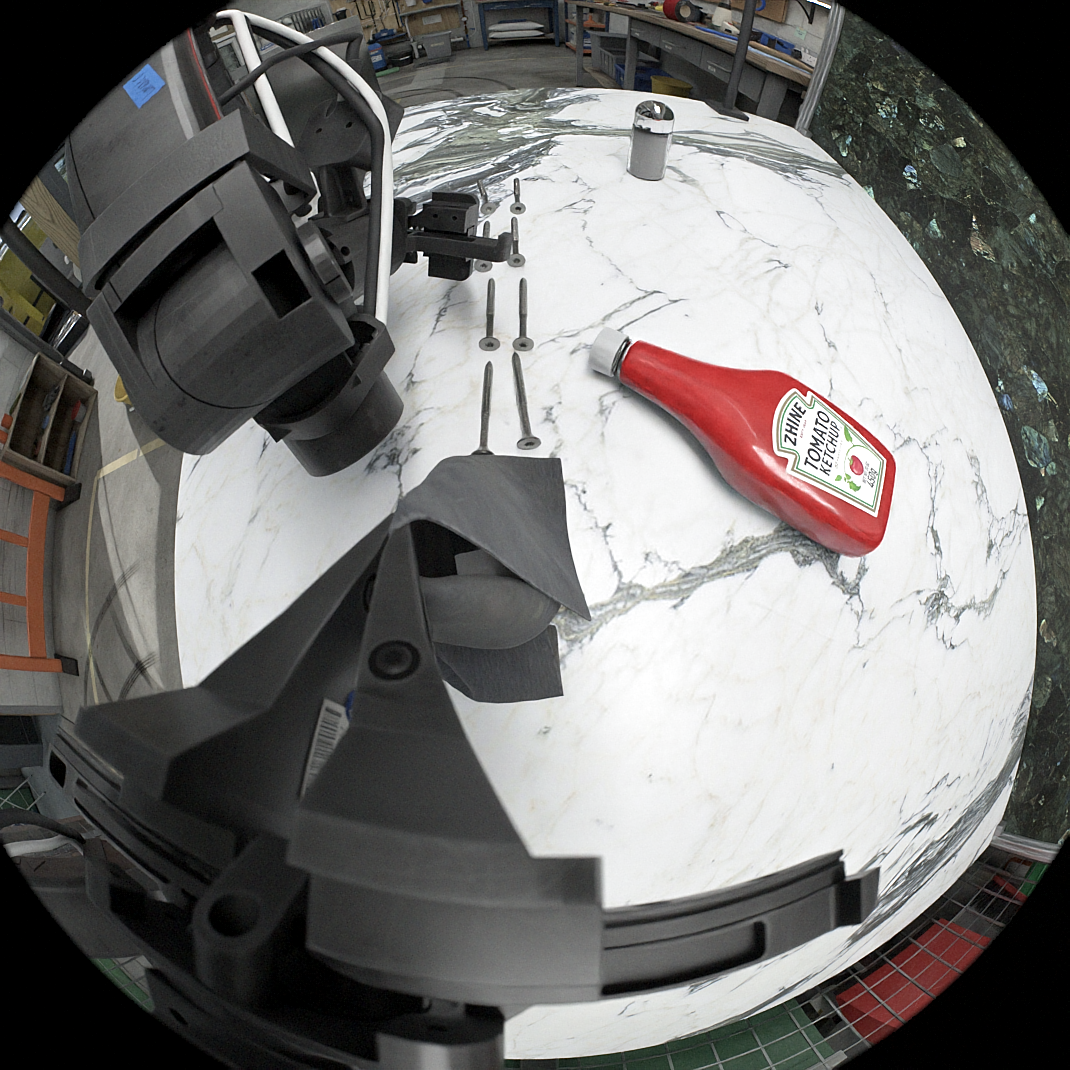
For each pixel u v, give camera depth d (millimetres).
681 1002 158
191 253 69
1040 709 145
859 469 188
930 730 196
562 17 1602
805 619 223
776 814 199
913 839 172
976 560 218
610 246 279
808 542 231
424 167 318
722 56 388
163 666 976
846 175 329
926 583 220
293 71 378
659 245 279
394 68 1942
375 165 122
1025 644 191
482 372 260
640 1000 164
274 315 79
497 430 251
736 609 226
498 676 211
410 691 55
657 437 247
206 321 70
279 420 146
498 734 219
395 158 329
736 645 223
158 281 66
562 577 200
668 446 246
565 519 238
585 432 249
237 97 87
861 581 224
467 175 309
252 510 250
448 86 1656
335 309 107
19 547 794
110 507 1104
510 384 257
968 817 160
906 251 292
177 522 253
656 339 260
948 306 274
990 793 159
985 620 207
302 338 89
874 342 259
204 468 259
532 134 327
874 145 223
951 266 234
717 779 208
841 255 281
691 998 159
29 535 808
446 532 207
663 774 211
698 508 238
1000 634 201
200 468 260
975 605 211
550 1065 137
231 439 262
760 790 204
